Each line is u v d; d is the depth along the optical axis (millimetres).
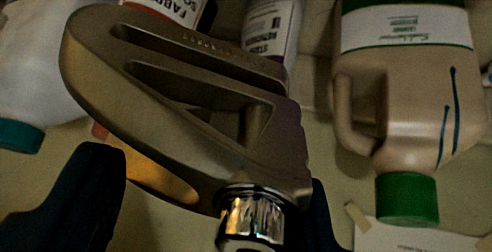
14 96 284
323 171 440
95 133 251
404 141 280
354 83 353
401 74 296
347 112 330
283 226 68
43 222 60
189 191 87
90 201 67
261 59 102
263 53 353
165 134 71
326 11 409
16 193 395
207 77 86
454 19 311
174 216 399
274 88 100
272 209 68
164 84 86
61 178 69
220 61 95
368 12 339
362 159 452
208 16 401
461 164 461
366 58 317
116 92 74
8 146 300
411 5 327
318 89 471
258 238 63
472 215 431
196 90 87
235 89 87
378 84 327
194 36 96
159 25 94
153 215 397
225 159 70
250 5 404
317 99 464
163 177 94
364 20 337
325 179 435
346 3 362
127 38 92
